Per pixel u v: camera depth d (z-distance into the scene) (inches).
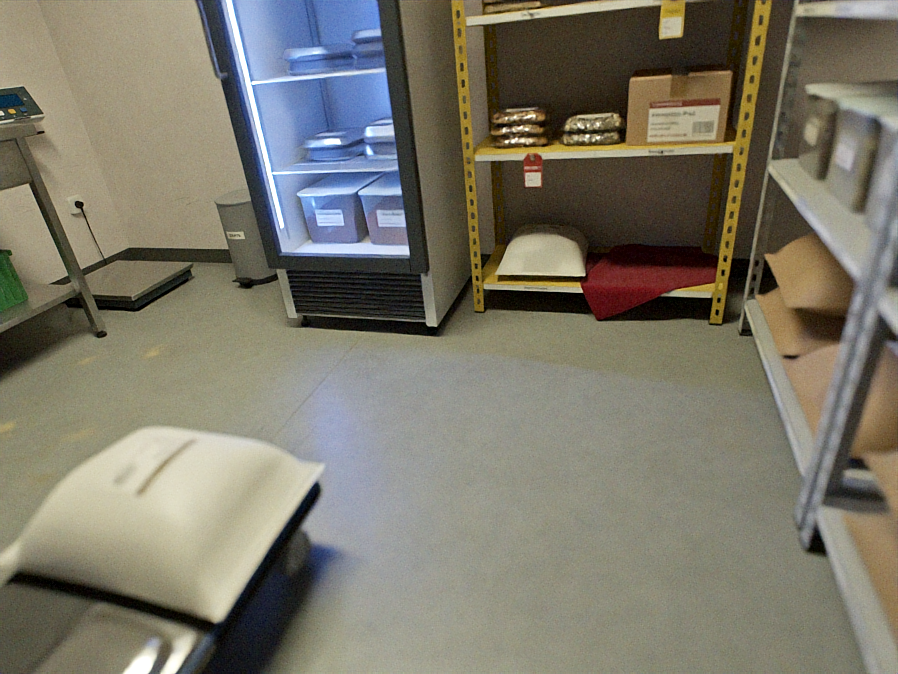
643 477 53.55
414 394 69.76
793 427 50.25
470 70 88.35
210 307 100.56
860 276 37.42
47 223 84.39
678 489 51.79
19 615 37.61
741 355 70.51
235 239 104.04
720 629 39.79
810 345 57.69
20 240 105.24
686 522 48.37
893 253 32.98
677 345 74.06
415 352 79.07
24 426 71.77
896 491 34.22
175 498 37.79
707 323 78.46
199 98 104.99
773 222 85.61
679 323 79.21
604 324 81.05
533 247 84.03
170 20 99.41
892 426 43.66
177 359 84.06
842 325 56.62
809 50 74.47
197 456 40.90
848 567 37.49
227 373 78.88
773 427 58.06
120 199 122.42
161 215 121.09
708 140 68.47
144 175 117.36
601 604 42.35
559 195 93.42
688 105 67.41
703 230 89.21
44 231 109.46
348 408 68.44
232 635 43.00
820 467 43.29
